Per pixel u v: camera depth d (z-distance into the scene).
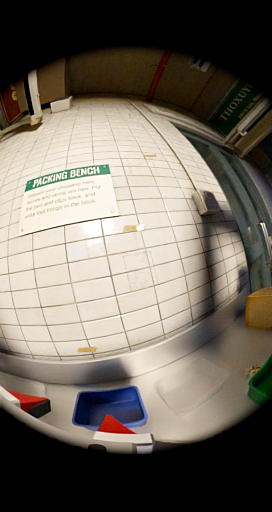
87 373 0.189
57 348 0.215
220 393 0.074
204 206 0.354
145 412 0.071
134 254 0.309
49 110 0.420
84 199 0.308
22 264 0.242
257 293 0.230
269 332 0.137
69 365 0.186
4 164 0.271
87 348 0.234
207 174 0.472
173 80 0.457
